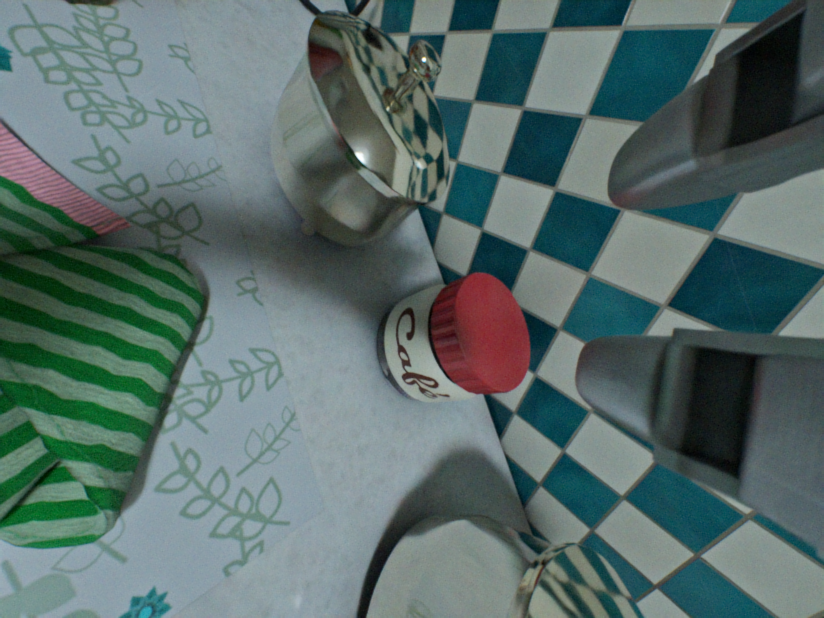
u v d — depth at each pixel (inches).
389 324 9.40
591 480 10.28
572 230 9.33
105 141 6.83
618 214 8.45
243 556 6.35
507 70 9.82
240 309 7.64
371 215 7.84
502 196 10.70
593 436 9.98
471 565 6.14
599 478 10.08
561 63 8.74
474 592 5.67
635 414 2.49
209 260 7.50
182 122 8.00
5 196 5.32
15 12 6.43
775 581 7.49
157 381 5.59
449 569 6.22
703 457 2.21
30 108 6.17
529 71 9.37
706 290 7.47
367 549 7.97
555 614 4.95
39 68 6.43
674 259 7.79
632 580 9.91
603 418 9.67
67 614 4.78
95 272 5.42
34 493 4.77
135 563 5.39
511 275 11.00
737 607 8.10
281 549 6.81
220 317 7.31
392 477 8.98
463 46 10.71
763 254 6.71
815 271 6.25
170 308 6.02
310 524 7.31
